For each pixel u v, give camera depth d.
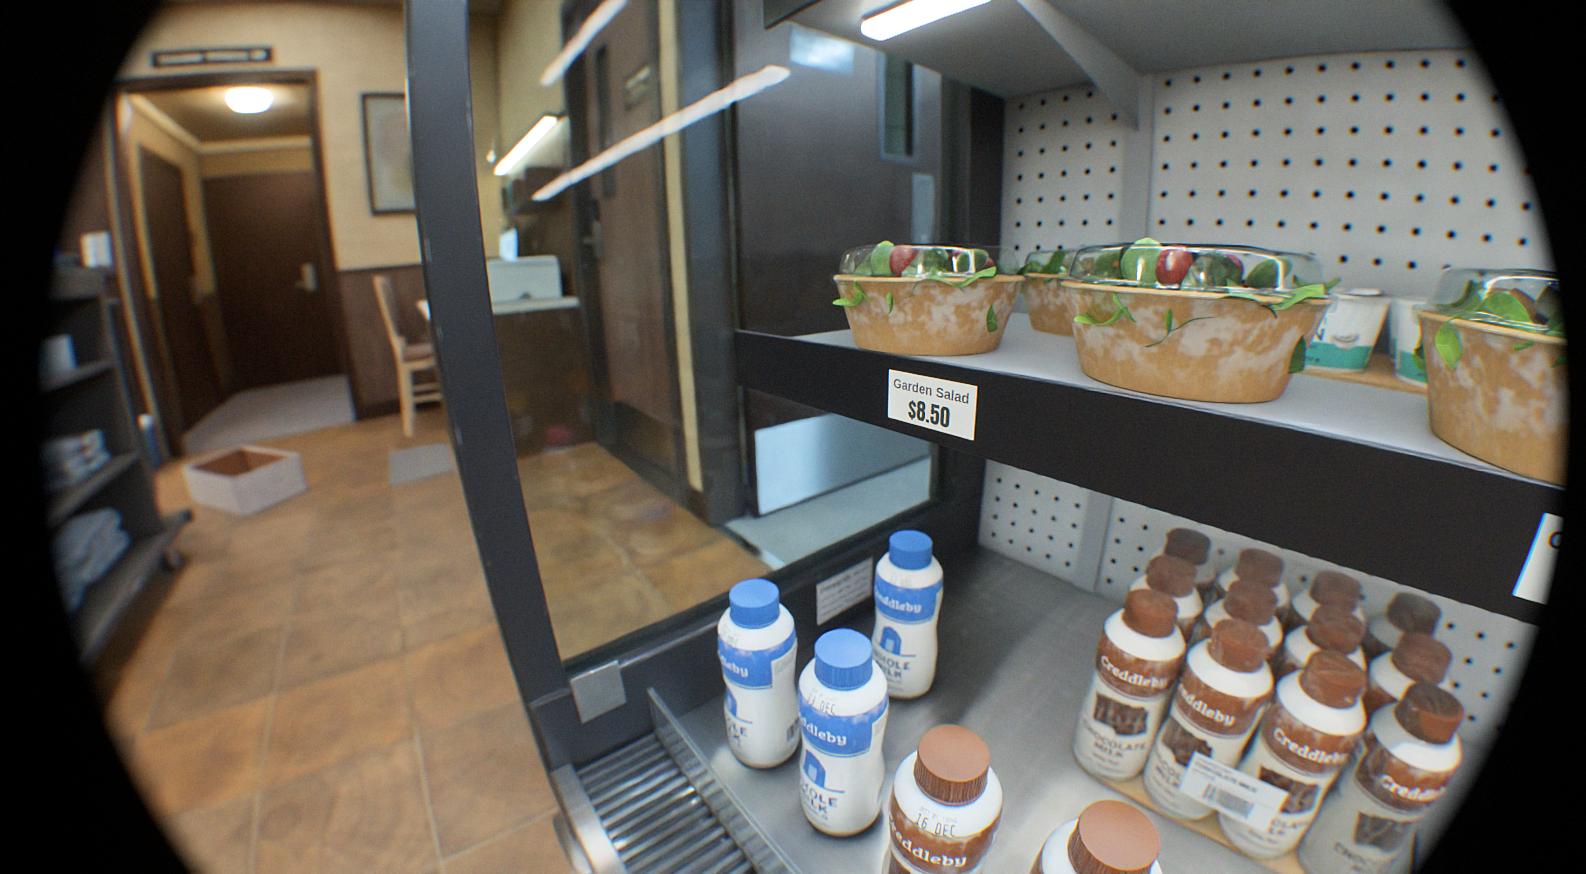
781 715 0.429
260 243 4.160
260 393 4.195
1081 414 0.235
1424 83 0.314
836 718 0.338
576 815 0.378
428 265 0.301
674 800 0.409
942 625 0.629
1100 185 0.572
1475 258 0.317
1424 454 0.137
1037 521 0.726
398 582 1.438
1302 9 0.302
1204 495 0.198
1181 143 0.495
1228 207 0.475
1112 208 0.568
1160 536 0.594
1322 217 0.410
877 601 0.506
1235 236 0.476
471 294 0.320
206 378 3.491
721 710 0.509
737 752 0.441
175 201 3.090
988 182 0.647
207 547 1.541
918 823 0.258
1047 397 0.246
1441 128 0.314
